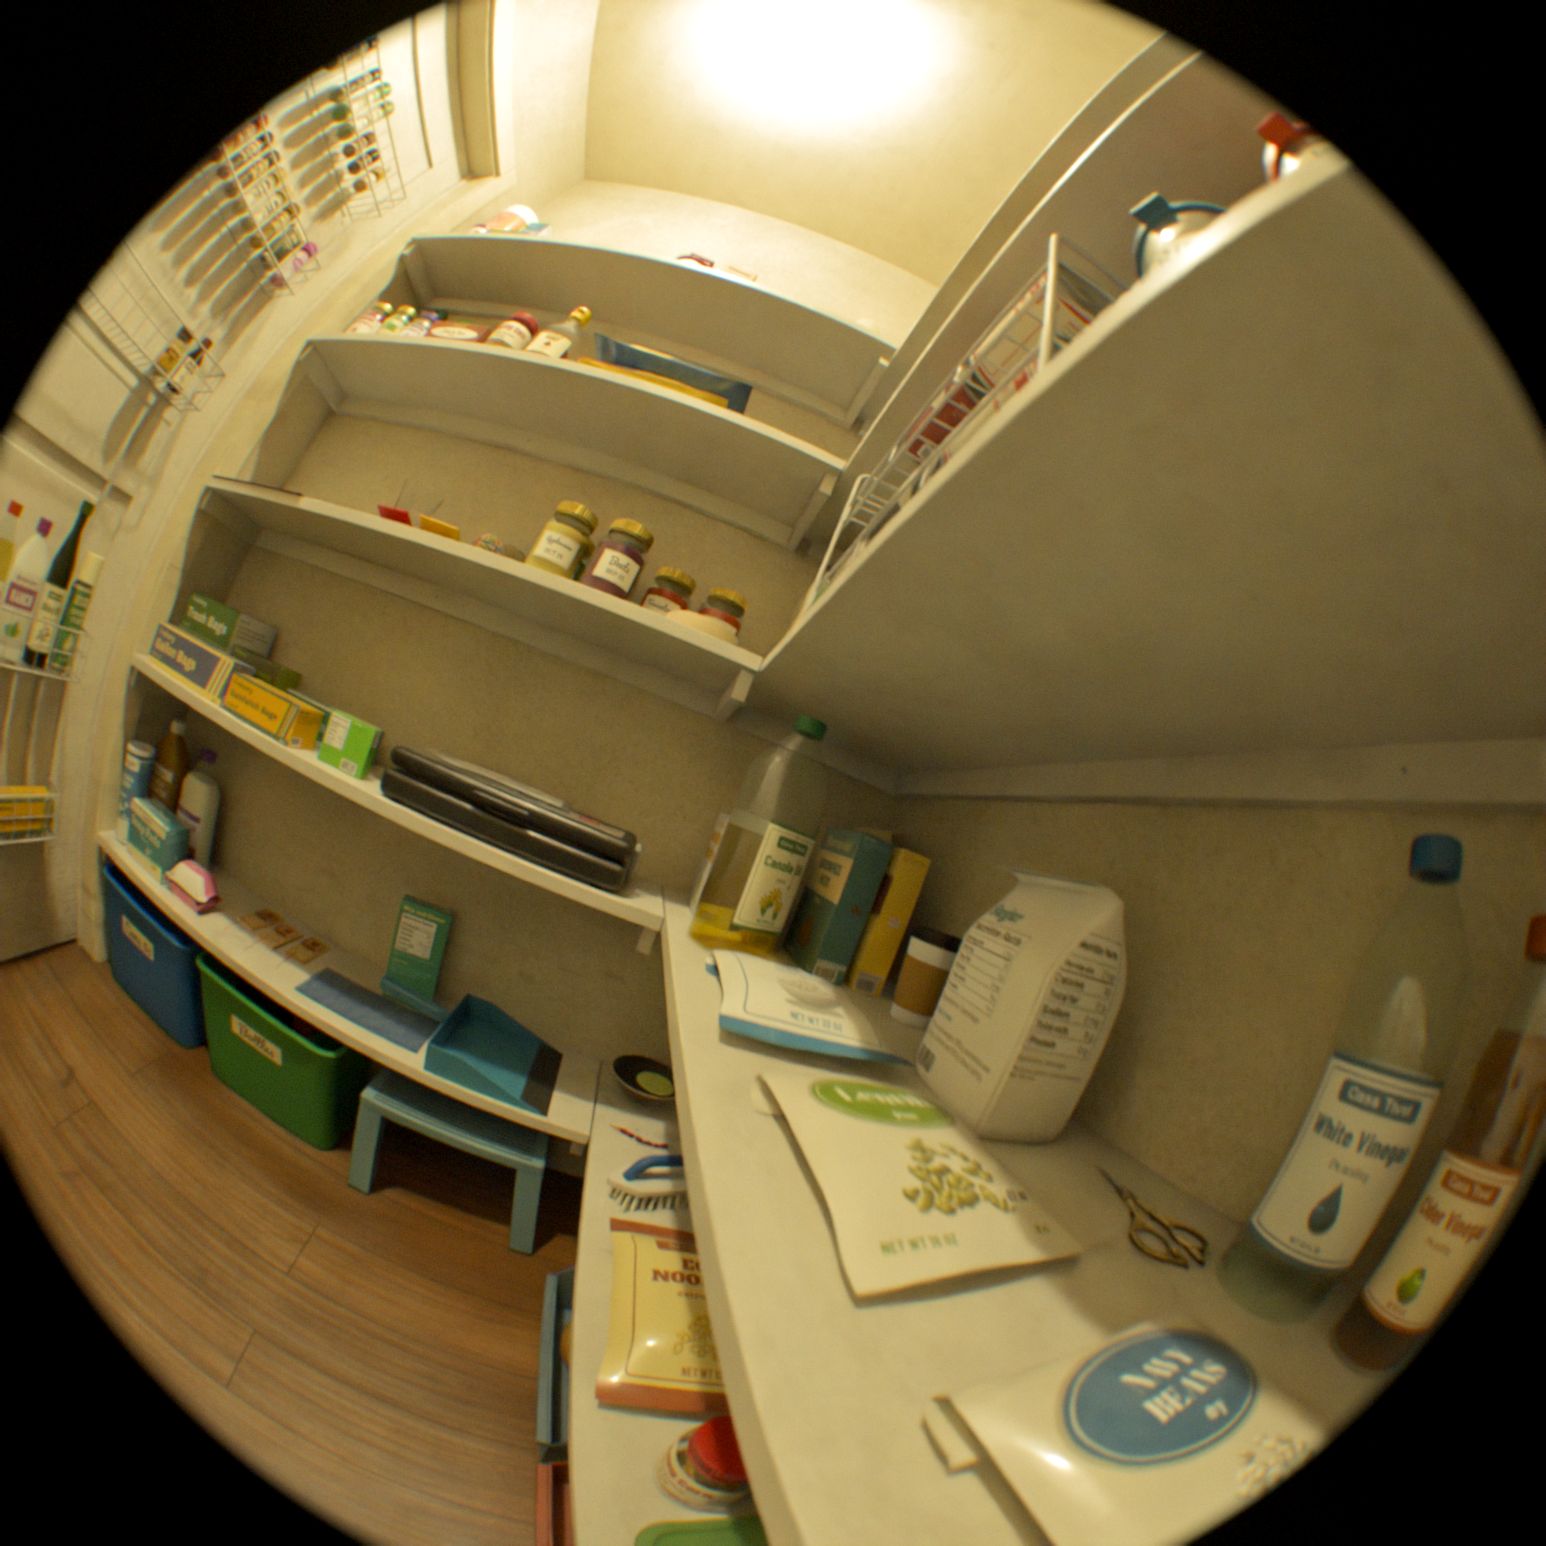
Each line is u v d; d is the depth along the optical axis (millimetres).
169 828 470
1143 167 103
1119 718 373
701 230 859
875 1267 132
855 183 722
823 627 454
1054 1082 283
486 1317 398
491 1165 737
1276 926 251
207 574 549
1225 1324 79
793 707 776
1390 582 99
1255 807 300
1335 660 164
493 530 792
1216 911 309
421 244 506
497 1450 179
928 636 392
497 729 805
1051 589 264
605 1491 107
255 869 677
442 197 475
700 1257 144
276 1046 494
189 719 621
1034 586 270
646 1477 133
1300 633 170
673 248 845
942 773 795
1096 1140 304
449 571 649
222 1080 461
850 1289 128
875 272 973
